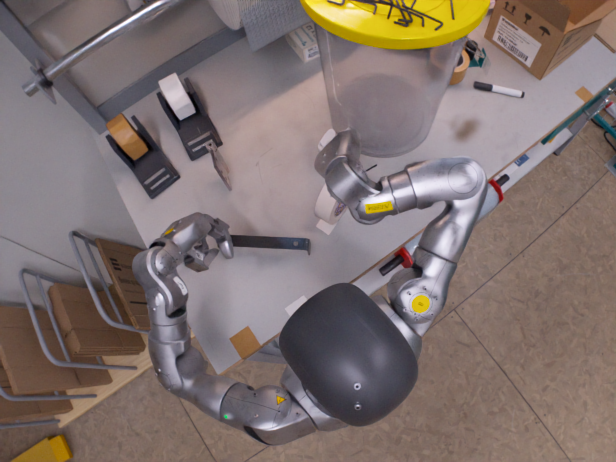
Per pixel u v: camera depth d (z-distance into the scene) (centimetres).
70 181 111.2
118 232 146.2
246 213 85.6
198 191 88.8
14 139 87.2
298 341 35.5
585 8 90.3
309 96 95.3
